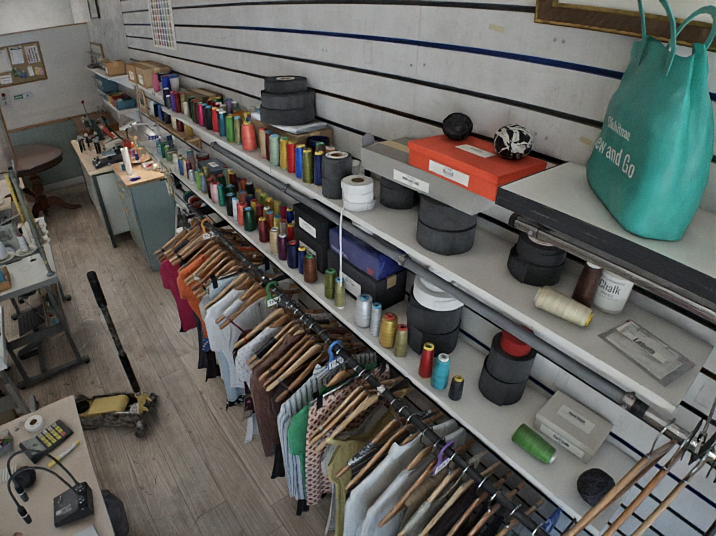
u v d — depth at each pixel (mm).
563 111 855
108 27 4092
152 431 2522
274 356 1645
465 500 1204
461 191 929
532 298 879
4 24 5476
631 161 584
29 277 2537
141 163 3858
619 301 814
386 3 1147
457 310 1206
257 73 1836
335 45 1361
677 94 502
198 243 2296
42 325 3315
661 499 938
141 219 3704
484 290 902
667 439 887
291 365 1726
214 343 2025
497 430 1058
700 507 857
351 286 1501
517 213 734
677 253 562
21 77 4891
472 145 988
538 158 940
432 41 1056
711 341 755
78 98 5456
